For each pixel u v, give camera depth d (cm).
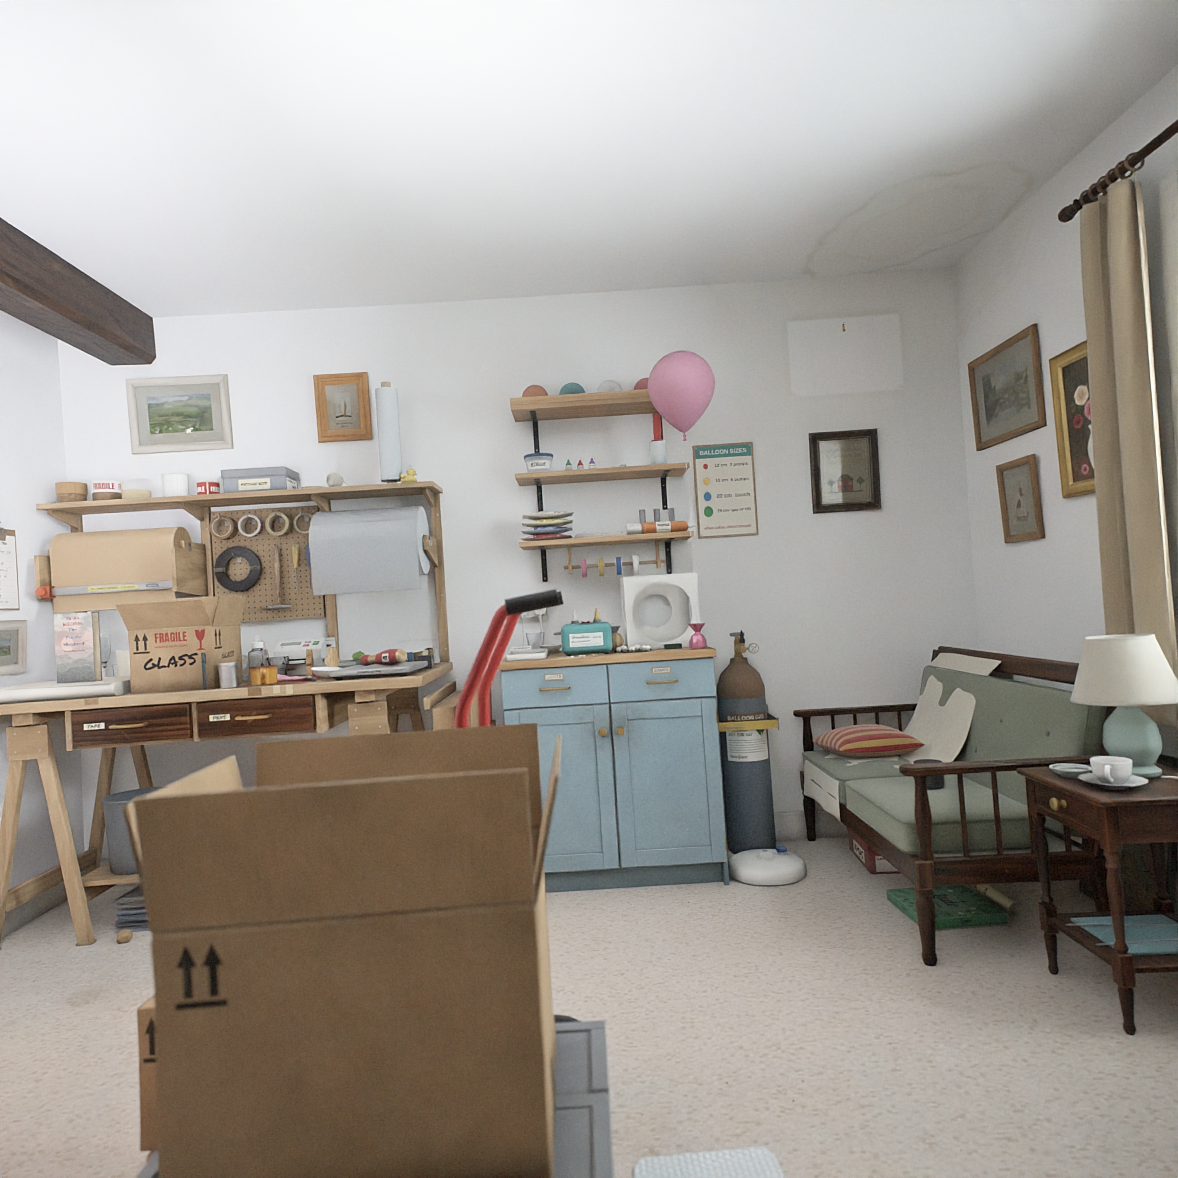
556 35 206.3
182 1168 99.6
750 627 371.7
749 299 374.6
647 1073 196.3
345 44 205.3
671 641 338.2
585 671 315.7
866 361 374.0
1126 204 242.4
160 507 364.1
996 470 340.1
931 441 373.3
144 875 99.0
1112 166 267.3
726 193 291.3
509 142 251.0
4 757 324.6
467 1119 100.0
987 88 242.0
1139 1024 207.5
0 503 331.0
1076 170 285.1
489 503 373.0
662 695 315.5
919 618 371.7
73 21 194.4
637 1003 229.5
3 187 262.7
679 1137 173.3
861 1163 163.1
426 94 226.0
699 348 374.3
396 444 359.0
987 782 293.3
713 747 314.6
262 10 193.1
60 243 300.9
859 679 371.2
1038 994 223.5
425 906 100.3
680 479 373.1
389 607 372.2
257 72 213.9
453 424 373.8
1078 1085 184.4
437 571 369.5
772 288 374.7
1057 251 297.5
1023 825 247.3
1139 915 230.4
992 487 350.9
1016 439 330.2
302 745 134.9
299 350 374.5
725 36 210.9
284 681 313.5
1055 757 246.1
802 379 373.9
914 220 324.3
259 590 369.0
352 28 200.0
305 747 134.9
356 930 100.2
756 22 206.8
